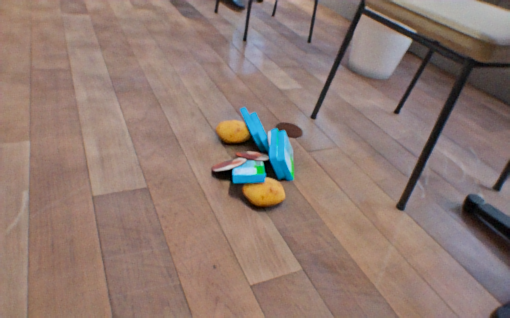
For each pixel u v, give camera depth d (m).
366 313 0.692
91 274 0.662
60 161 0.896
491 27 0.787
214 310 0.646
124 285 0.656
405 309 0.714
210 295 0.668
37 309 0.595
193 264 0.717
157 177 0.908
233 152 1.051
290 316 0.661
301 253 0.786
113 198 0.825
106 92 1.209
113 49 1.508
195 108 1.222
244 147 1.081
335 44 2.101
